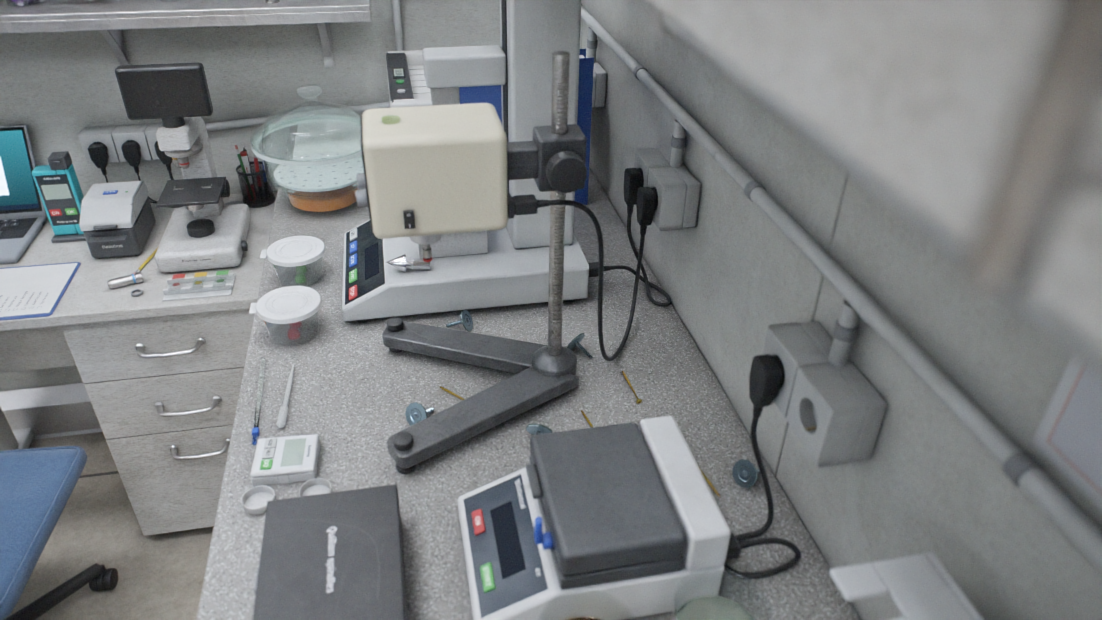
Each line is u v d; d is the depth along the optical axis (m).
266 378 1.223
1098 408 0.548
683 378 1.240
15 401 2.359
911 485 0.775
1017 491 0.636
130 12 1.639
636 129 1.532
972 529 0.694
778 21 0.284
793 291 0.973
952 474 0.713
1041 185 0.123
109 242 1.845
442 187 0.946
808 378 0.827
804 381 0.833
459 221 0.975
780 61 0.285
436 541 0.967
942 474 0.726
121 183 1.918
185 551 2.074
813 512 0.978
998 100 0.185
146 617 1.910
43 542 1.547
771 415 1.068
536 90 1.263
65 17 1.620
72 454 1.723
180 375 1.832
